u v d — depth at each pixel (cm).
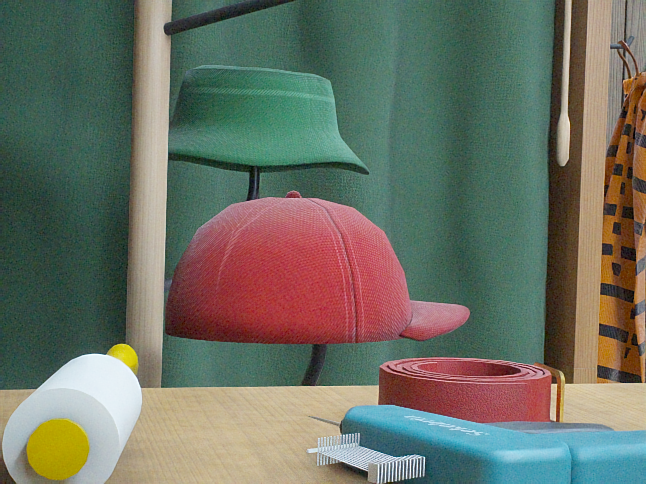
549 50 185.7
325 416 62.5
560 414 60.1
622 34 308.6
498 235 181.7
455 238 185.5
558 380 60.2
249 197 116.2
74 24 169.6
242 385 179.0
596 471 44.5
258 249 78.2
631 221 200.7
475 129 183.1
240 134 106.6
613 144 205.4
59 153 168.6
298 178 177.9
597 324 187.5
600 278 187.3
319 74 175.5
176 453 52.0
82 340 173.5
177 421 59.7
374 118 173.6
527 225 182.1
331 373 174.7
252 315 76.7
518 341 182.5
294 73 111.1
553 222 200.8
